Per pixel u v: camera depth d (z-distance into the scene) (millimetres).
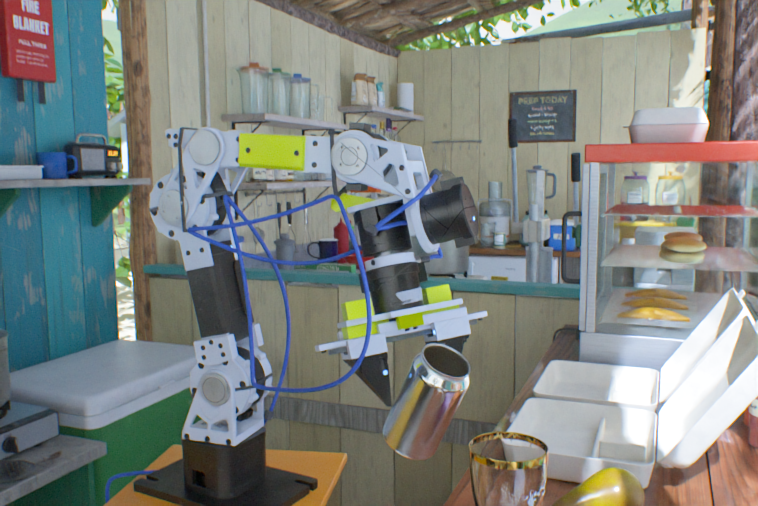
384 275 778
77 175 2300
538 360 2173
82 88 2451
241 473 886
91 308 2528
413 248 2562
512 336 2195
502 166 4872
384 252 793
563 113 4668
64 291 2410
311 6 4232
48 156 2163
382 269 779
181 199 847
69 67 2394
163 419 2153
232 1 3166
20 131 2224
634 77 4496
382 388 780
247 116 3061
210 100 3043
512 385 2213
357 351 761
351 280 2358
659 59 4431
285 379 2522
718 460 1016
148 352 2363
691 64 4365
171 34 2787
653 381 1324
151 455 2111
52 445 1773
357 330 773
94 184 2248
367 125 788
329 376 2454
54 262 2366
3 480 1568
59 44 2352
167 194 853
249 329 854
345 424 2429
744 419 1151
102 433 1919
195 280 860
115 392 1962
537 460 598
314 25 3886
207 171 835
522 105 4761
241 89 3258
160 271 2651
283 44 3591
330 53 4085
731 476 963
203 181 838
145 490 907
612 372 1360
